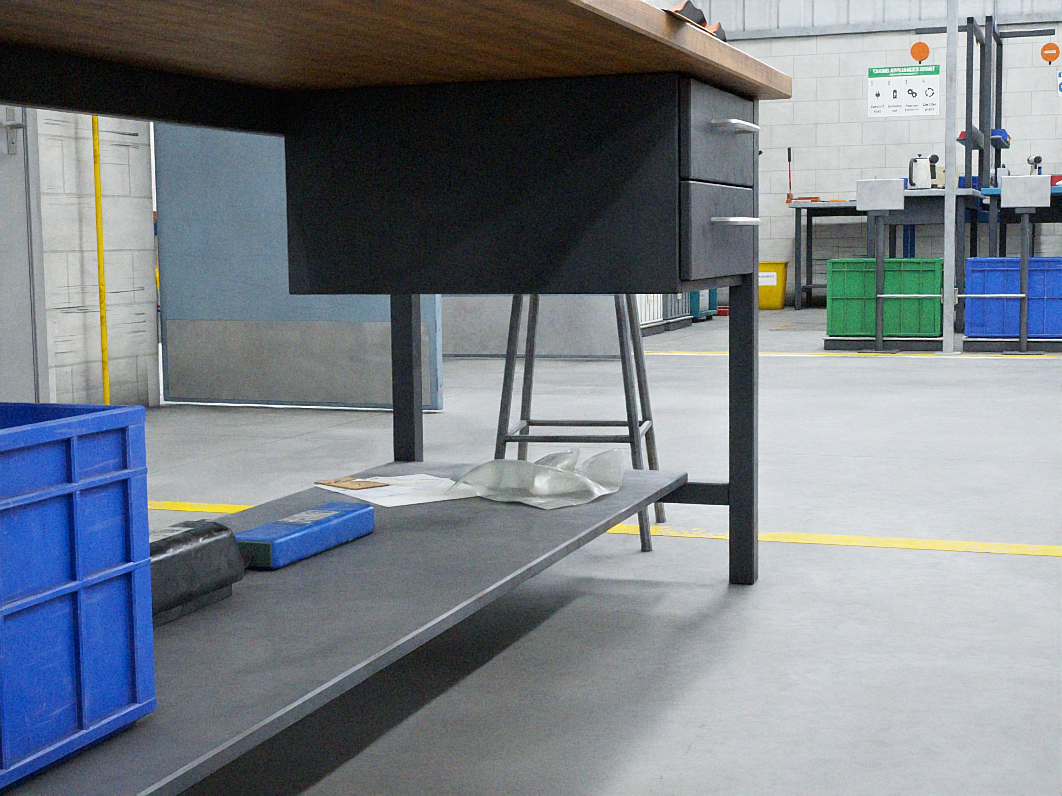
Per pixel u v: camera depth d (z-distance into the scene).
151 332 6.006
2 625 1.173
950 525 3.322
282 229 5.798
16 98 1.881
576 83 2.326
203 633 1.681
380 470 2.866
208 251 5.933
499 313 8.095
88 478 1.277
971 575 2.832
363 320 5.703
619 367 7.534
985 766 1.815
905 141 13.449
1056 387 6.259
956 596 2.670
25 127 5.269
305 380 5.821
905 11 13.344
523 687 2.162
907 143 13.445
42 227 5.369
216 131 5.867
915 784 1.759
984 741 1.905
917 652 2.315
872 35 13.455
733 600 2.663
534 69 2.228
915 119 13.403
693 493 2.804
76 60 1.990
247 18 1.685
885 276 8.374
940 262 8.271
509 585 1.944
